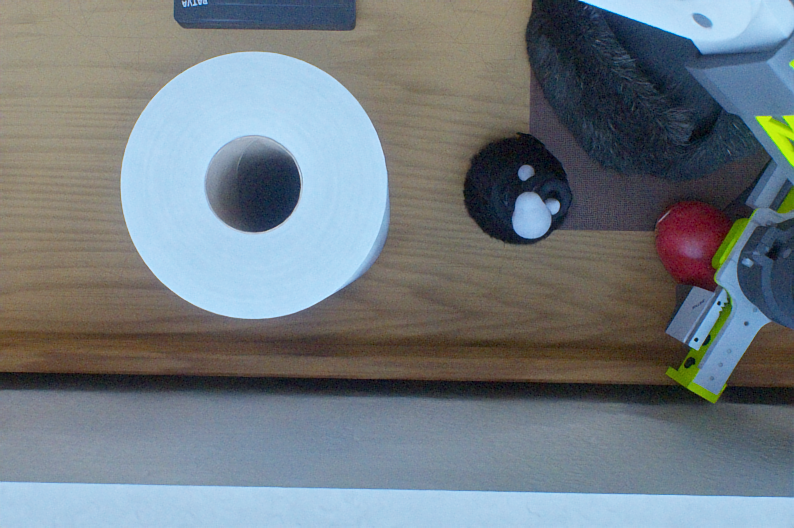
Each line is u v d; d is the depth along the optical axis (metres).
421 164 0.542
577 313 0.542
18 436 0.365
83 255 0.542
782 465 0.339
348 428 0.396
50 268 0.542
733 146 0.422
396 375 0.472
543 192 0.424
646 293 0.542
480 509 0.292
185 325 0.542
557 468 0.327
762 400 0.502
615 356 0.499
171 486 0.292
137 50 0.542
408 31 0.542
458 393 0.505
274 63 0.312
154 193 0.312
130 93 0.542
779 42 0.175
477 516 0.292
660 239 0.510
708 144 0.434
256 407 0.446
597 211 0.540
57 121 0.542
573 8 0.412
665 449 0.364
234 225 0.328
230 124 0.312
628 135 0.459
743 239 0.411
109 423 0.396
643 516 0.292
